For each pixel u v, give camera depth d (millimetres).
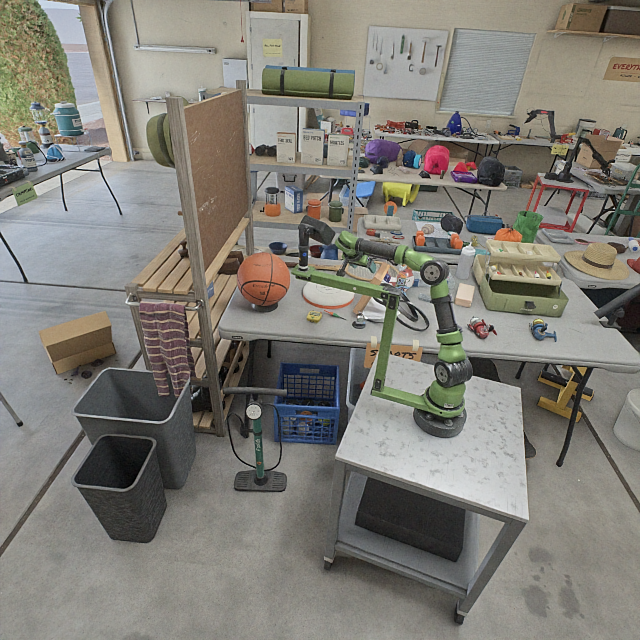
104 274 3536
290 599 1529
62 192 4612
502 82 6176
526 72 6040
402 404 1409
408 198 5414
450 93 6305
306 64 5783
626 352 1704
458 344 1200
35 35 6426
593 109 6243
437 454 1240
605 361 1655
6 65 6176
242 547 1680
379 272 1749
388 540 1516
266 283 1682
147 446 1629
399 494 1566
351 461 1206
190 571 1593
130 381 1848
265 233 4469
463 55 6022
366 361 1744
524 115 6368
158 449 1690
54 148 3825
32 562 1586
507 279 1936
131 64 6142
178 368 1776
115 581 1548
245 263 1715
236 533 1727
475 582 1317
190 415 1868
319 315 1792
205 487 1899
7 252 3799
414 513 1504
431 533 1443
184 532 1719
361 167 4110
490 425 1348
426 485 1149
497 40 5884
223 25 5776
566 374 2713
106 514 1541
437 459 1225
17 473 1905
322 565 1637
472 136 6077
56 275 3482
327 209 2812
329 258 2762
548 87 6127
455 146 6543
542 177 4480
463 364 1209
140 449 1643
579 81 6049
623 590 1605
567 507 1900
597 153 4228
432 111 6439
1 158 3282
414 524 1468
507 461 1230
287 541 1710
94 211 4783
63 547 1640
